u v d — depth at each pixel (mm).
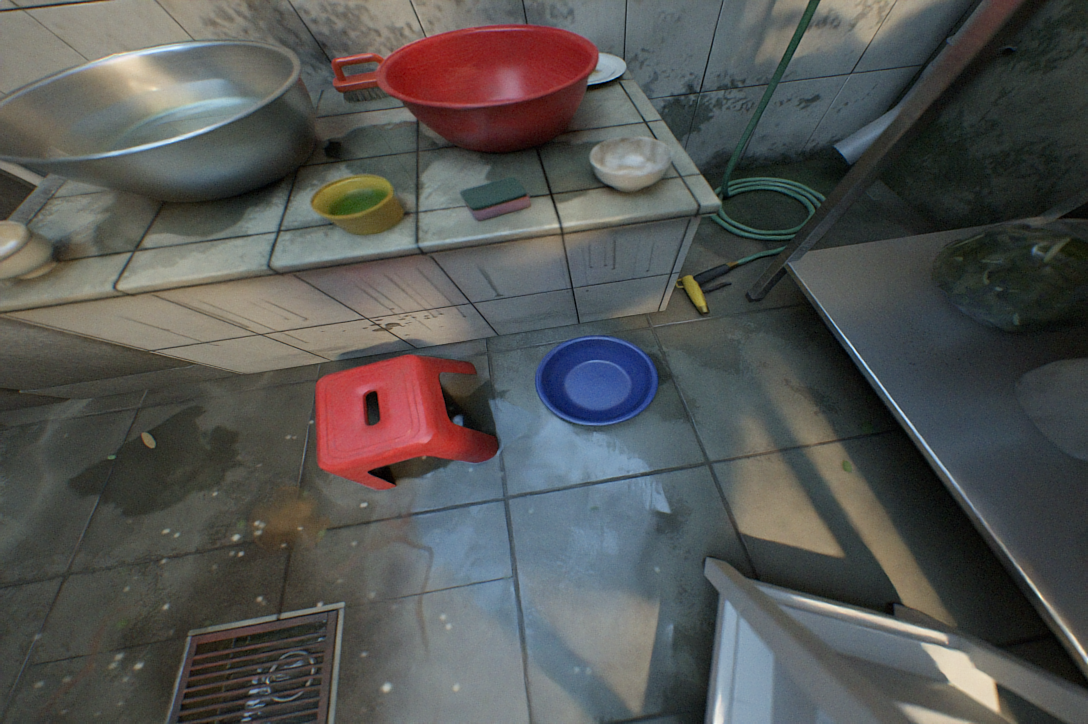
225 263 485
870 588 583
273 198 557
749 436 721
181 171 473
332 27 657
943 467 502
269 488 707
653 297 805
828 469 682
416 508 676
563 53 608
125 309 535
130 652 581
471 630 577
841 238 996
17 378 682
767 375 789
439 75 632
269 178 563
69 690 559
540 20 699
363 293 599
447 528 656
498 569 619
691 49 796
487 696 535
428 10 657
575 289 708
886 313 640
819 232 624
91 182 474
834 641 445
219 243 507
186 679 558
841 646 442
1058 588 426
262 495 699
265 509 686
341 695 541
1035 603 429
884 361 591
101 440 775
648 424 742
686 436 725
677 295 916
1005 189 830
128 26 612
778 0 733
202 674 562
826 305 655
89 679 565
